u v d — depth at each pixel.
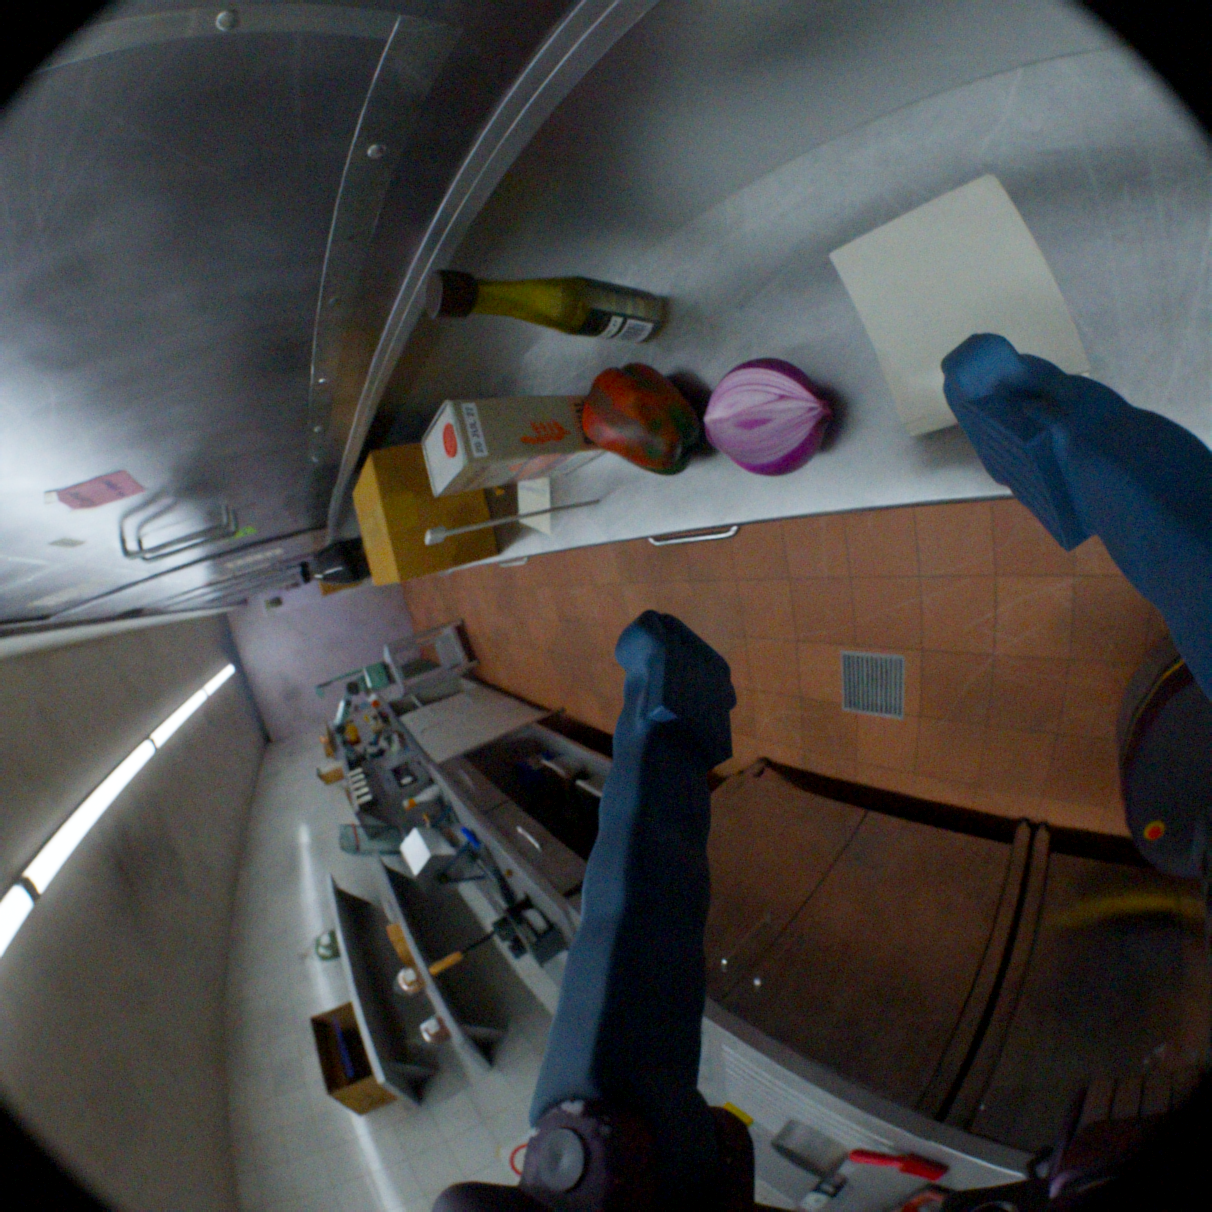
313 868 2.143
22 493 0.175
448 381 0.472
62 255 0.057
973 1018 0.375
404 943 1.356
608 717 2.285
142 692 1.705
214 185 0.085
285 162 0.094
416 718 3.054
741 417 0.237
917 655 0.961
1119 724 0.489
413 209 0.159
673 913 0.064
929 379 0.151
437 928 1.659
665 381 0.288
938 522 0.836
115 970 0.560
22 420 0.115
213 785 2.332
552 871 1.257
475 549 0.626
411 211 0.160
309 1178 0.401
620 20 0.066
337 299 0.213
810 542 1.142
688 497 0.341
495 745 2.386
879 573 0.999
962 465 0.176
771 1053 0.480
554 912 1.140
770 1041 0.505
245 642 4.384
